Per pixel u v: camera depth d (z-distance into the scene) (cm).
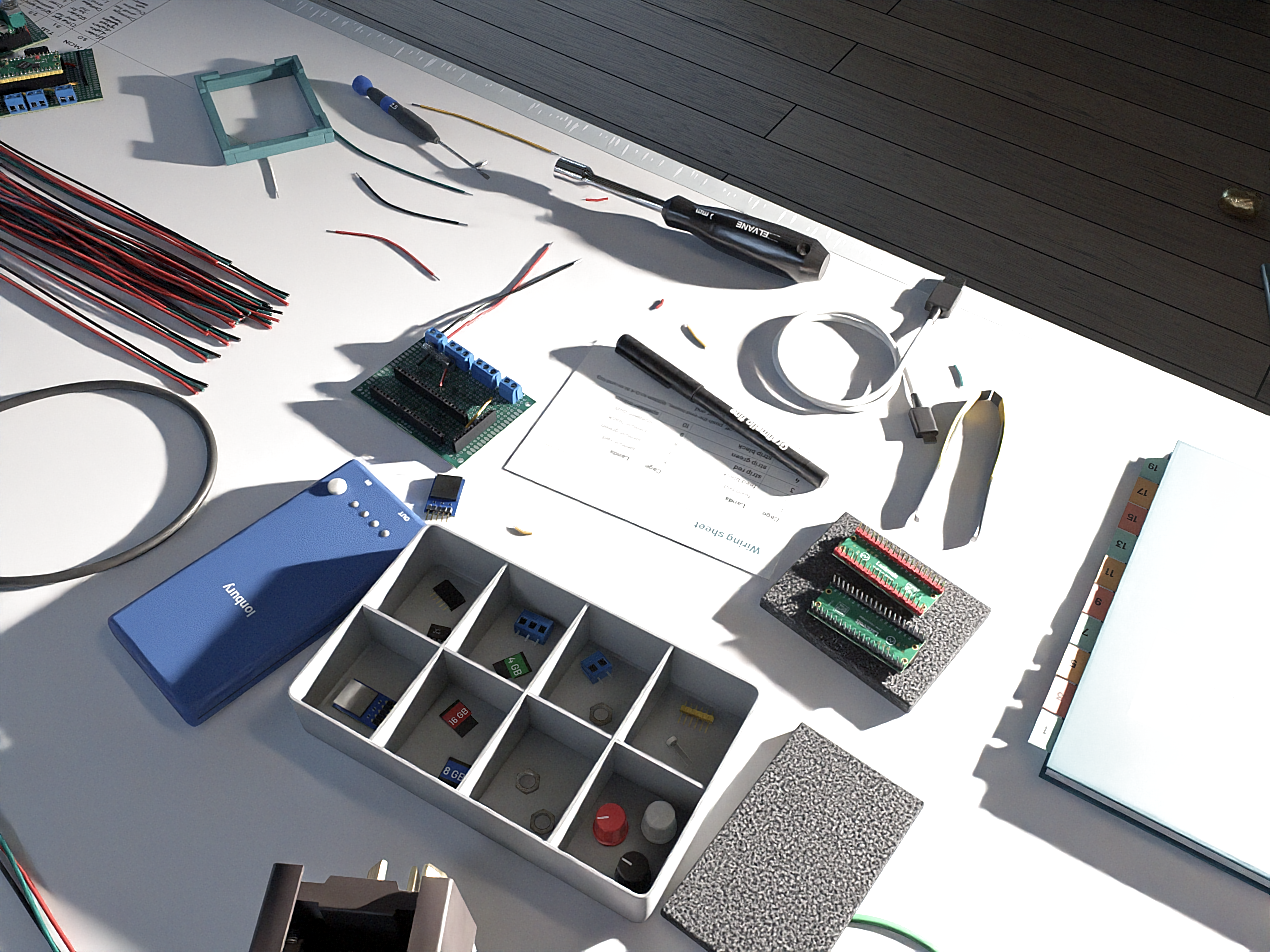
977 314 71.0
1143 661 55.6
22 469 61.8
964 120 208.3
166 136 78.9
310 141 78.1
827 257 70.8
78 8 87.6
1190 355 174.9
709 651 56.5
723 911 48.4
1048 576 59.7
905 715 54.8
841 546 58.9
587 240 74.0
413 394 65.4
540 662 55.6
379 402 64.9
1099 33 226.1
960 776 53.0
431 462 62.9
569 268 72.4
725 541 60.3
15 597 57.1
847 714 54.7
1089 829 51.7
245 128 79.7
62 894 48.7
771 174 197.6
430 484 62.0
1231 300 182.3
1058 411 66.5
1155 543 59.7
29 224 72.4
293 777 52.0
